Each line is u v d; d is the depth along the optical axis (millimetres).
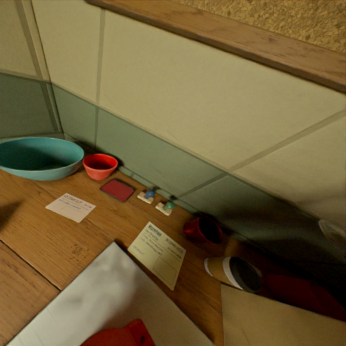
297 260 336
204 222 362
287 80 145
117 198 351
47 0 212
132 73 222
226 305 238
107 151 429
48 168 357
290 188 223
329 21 107
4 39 232
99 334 162
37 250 213
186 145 266
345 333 137
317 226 246
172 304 213
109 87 263
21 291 174
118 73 234
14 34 236
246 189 268
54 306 169
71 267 212
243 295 230
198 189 339
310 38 116
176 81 199
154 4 145
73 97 336
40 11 229
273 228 302
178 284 247
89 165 382
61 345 148
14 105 314
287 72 142
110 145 398
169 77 200
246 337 190
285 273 362
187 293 240
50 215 264
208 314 226
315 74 124
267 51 129
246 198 283
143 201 390
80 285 193
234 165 245
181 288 243
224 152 237
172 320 198
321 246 271
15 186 287
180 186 366
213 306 239
